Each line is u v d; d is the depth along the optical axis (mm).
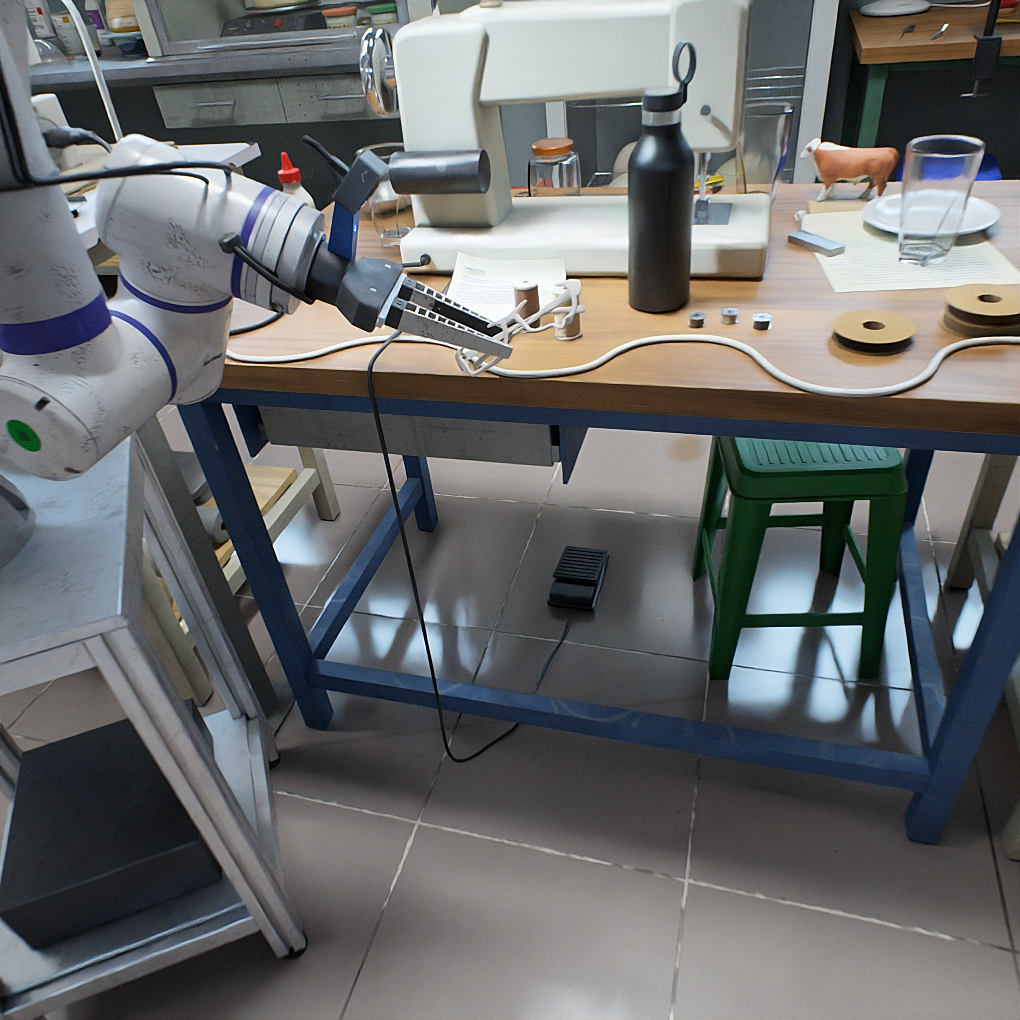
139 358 671
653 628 1555
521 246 1023
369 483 2046
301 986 1094
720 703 1399
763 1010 1017
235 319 1032
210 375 781
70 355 614
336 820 1290
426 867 1213
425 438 1040
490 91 967
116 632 721
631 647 1522
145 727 794
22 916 974
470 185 987
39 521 839
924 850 1159
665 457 2011
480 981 1077
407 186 1010
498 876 1190
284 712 1470
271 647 1614
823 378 772
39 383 601
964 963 1037
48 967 999
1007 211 1071
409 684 1295
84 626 706
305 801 1324
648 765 1315
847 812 1217
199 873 1043
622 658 1502
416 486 1743
